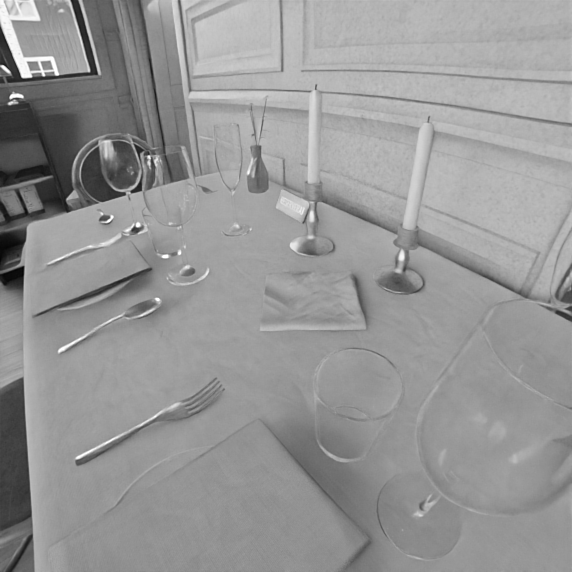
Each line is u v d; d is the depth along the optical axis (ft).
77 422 1.017
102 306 1.569
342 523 0.720
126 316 1.455
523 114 1.417
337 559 0.652
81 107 6.428
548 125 1.337
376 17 1.818
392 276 1.665
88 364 1.248
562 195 1.420
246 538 0.691
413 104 1.871
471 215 1.891
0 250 6.466
